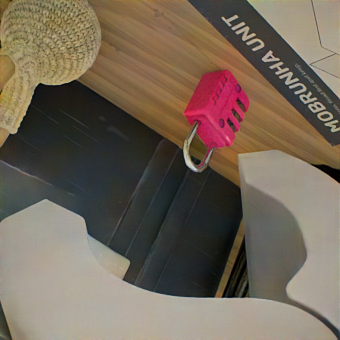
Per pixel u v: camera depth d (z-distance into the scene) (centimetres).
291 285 17.5
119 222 49.9
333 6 39.0
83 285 18.7
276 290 22.6
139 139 52.9
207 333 16.7
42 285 19.1
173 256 50.5
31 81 44.6
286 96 45.7
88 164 50.7
